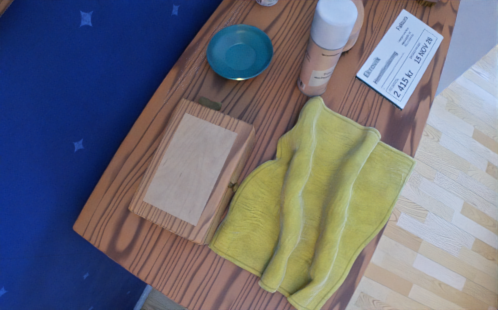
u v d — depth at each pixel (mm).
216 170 386
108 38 361
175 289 421
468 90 1426
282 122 483
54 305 522
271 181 455
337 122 476
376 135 455
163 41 484
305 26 530
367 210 440
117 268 773
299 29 528
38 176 354
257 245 433
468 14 667
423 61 509
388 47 517
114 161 472
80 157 426
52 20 267
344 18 312
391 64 507
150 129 484
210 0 550
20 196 335
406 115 483
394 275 1207
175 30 499
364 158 437
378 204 443
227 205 452
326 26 321
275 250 425
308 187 450
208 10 565
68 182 423
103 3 320
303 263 424
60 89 327
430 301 1169
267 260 425
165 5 435
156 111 492
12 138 288
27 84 277
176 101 496
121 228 445
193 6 508
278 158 462
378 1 546
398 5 544
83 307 663
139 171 467
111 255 434
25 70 266
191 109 409
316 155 463
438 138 1361
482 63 1470
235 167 389
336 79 501
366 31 526
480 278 1181
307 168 425
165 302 1199
